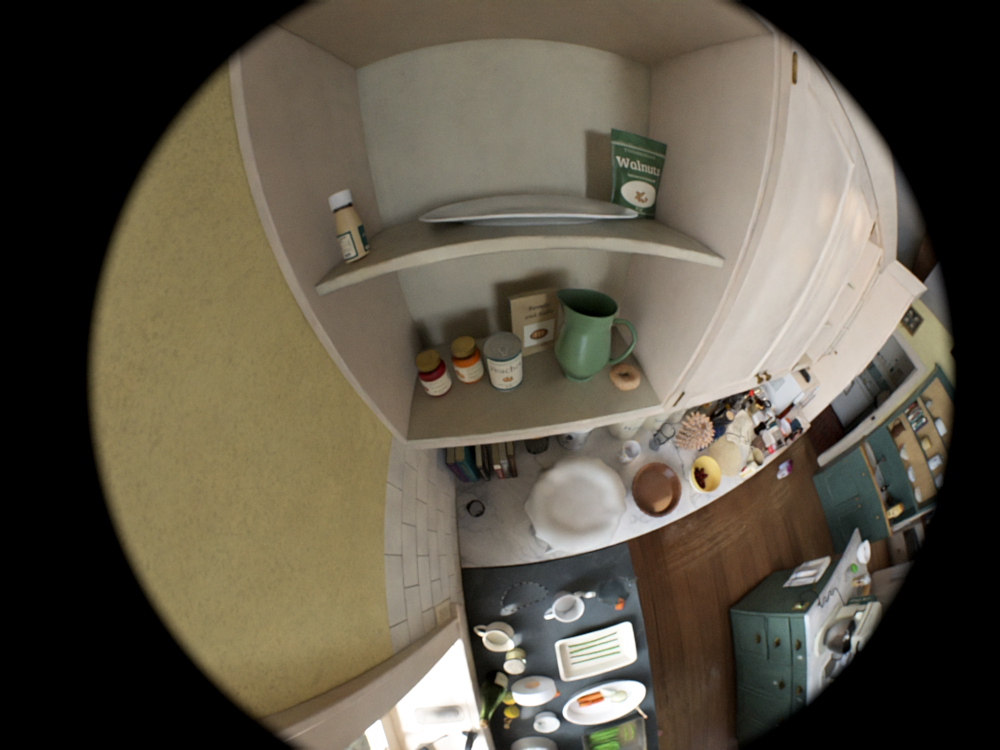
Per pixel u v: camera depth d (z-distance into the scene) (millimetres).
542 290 531
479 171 353
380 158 276
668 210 346
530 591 605
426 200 381
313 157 132
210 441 67
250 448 115
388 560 300
